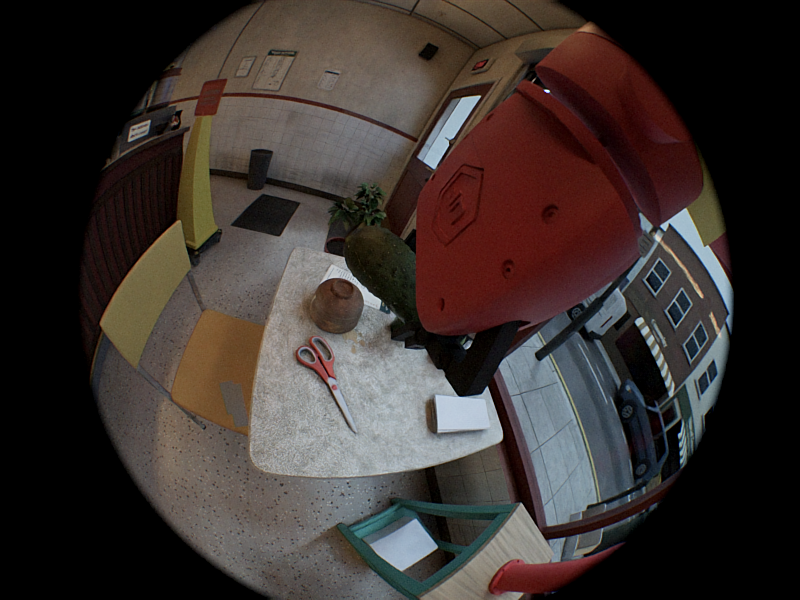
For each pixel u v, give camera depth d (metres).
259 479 0.507
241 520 0.281
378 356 0.470
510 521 0.232
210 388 0.375
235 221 1.462
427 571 0.365
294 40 0.779
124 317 0.117
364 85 1.570
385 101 1.780
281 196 2.134
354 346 0.457
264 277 1.291
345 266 0.634
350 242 0.155
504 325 0.078
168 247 0.266
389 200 2.602
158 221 0.650
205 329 0.469
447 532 0.570
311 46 0.948
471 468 0.667
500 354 0.084
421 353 0.538
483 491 0.561
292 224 1.861
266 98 1.321
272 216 1.780
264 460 0.206
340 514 0.559
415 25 0.917
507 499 0.455
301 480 0.614
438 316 0.086
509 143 0.054
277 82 1.202
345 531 0.425
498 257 0.059
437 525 0.645
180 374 0.326
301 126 1.783
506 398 0.744
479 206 0.068
